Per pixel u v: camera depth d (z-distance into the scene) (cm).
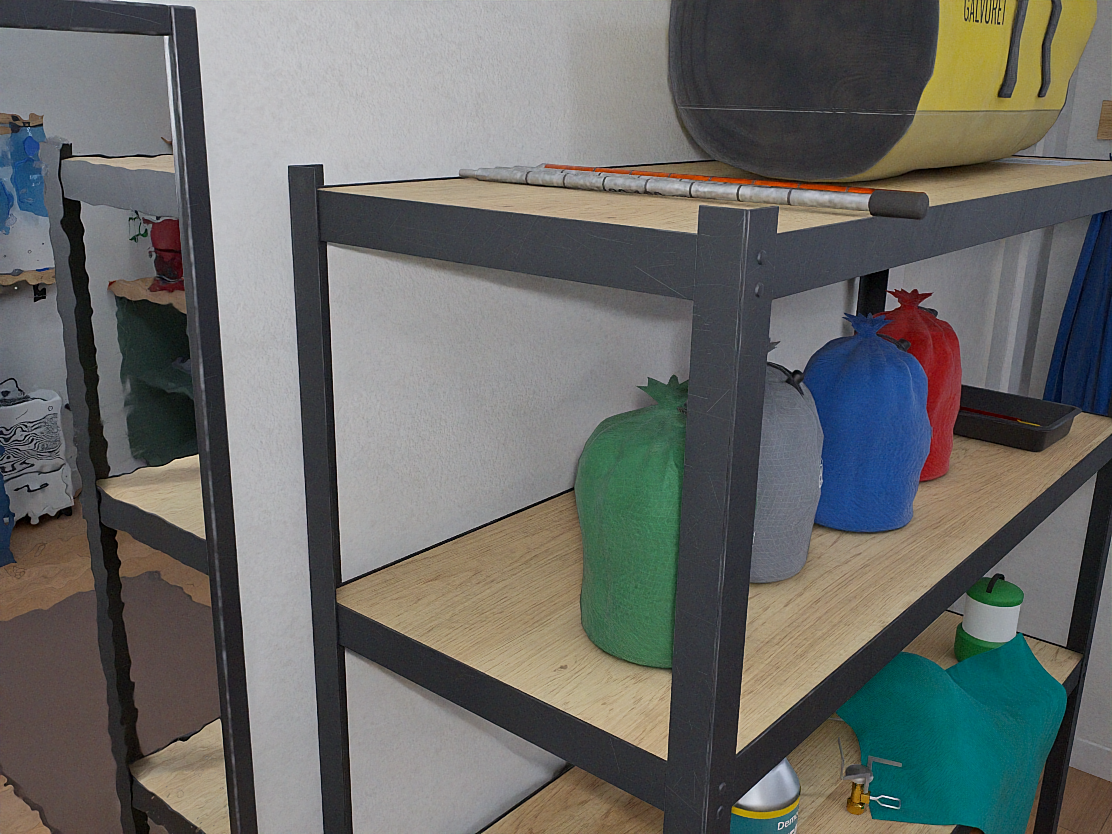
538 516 122.1
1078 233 267.6
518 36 111.1
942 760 138.7
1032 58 118.9
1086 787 287.9
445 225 80.2
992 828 144.2
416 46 101.0
